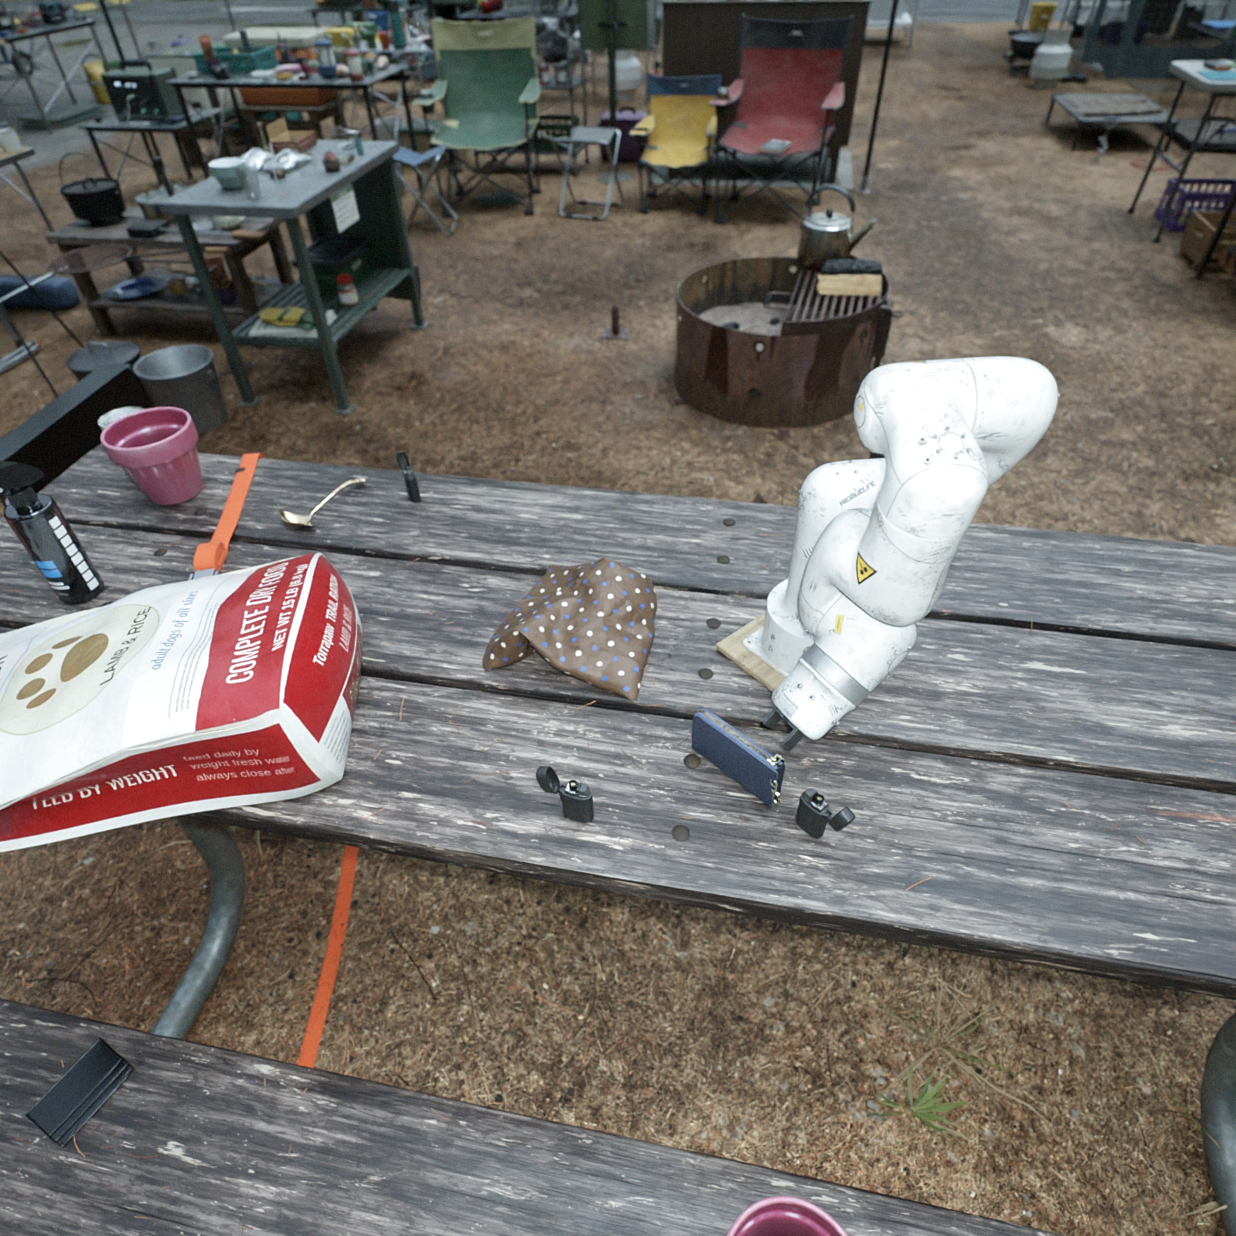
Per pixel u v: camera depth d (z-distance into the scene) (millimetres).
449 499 1365
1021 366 678
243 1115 966
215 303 2961
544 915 1610
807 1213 795
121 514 1356
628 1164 920
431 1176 916
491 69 5008
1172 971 758
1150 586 1158
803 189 4940
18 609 1182
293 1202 901
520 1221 883
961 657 1063
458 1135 945
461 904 1632
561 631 1048
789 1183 902
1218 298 3778
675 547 1252
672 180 5452
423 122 5555
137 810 891
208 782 887
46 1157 939
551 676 1056
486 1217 886
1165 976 763
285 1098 979
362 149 3120
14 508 1093
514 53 4937
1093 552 1217
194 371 2912
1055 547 1229
